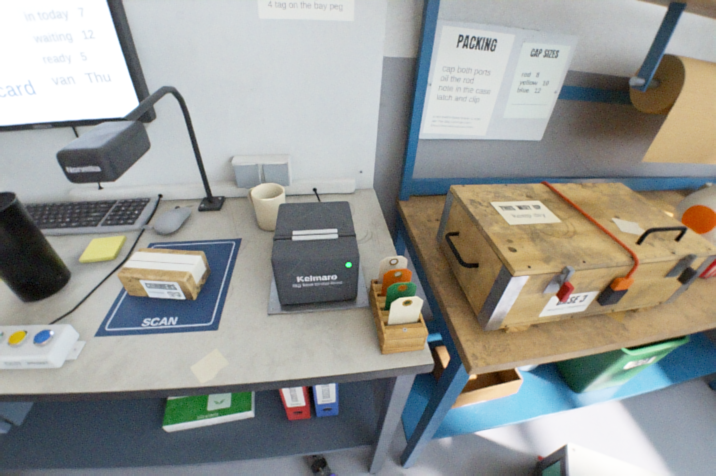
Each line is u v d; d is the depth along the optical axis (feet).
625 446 3.728
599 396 3.748
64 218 2.330
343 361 1.565
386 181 3.146
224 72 2.214
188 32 2.014
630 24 2.440
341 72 2.339
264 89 2.335
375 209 2.752
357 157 2.819
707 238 2.553
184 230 2.377
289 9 2.025
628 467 2.752
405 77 2.525
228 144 2.566
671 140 2.366
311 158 2.760
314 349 1.613
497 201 2.057
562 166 3.335
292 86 2.353
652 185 3.543
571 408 3.626
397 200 3.171
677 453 3.616
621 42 2.534
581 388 3.681
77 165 1.127
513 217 1.899
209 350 1.568
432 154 3.022
